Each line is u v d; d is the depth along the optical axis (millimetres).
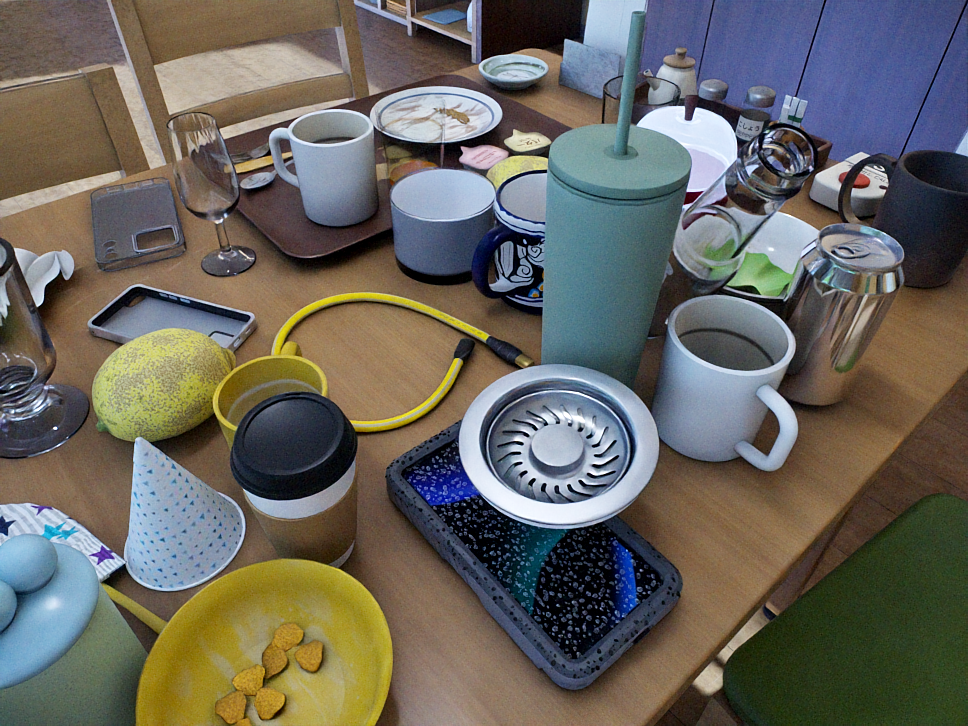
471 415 422
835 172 750
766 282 623
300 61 3018
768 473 485
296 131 680
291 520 369
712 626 403
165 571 414
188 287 640
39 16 3468
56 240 696
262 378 474
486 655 391
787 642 675
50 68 2958
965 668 657
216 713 351
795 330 496
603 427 428
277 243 659
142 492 394
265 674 369
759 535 448
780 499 469
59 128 822
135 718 358
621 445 415
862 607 702
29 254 636
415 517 442
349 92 1344
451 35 3036
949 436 1459
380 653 355
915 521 777
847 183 678
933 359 571
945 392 544
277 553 438
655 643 396
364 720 340
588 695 375
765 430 514
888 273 452
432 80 959
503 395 432
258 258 674
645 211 385
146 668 339
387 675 337
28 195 2178
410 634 399
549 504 375
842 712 628
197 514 413
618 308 432
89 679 319
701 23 2264
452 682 380
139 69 1119
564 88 981
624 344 456
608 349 456
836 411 528
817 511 462
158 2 1107
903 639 677
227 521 436
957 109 1831
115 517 457
